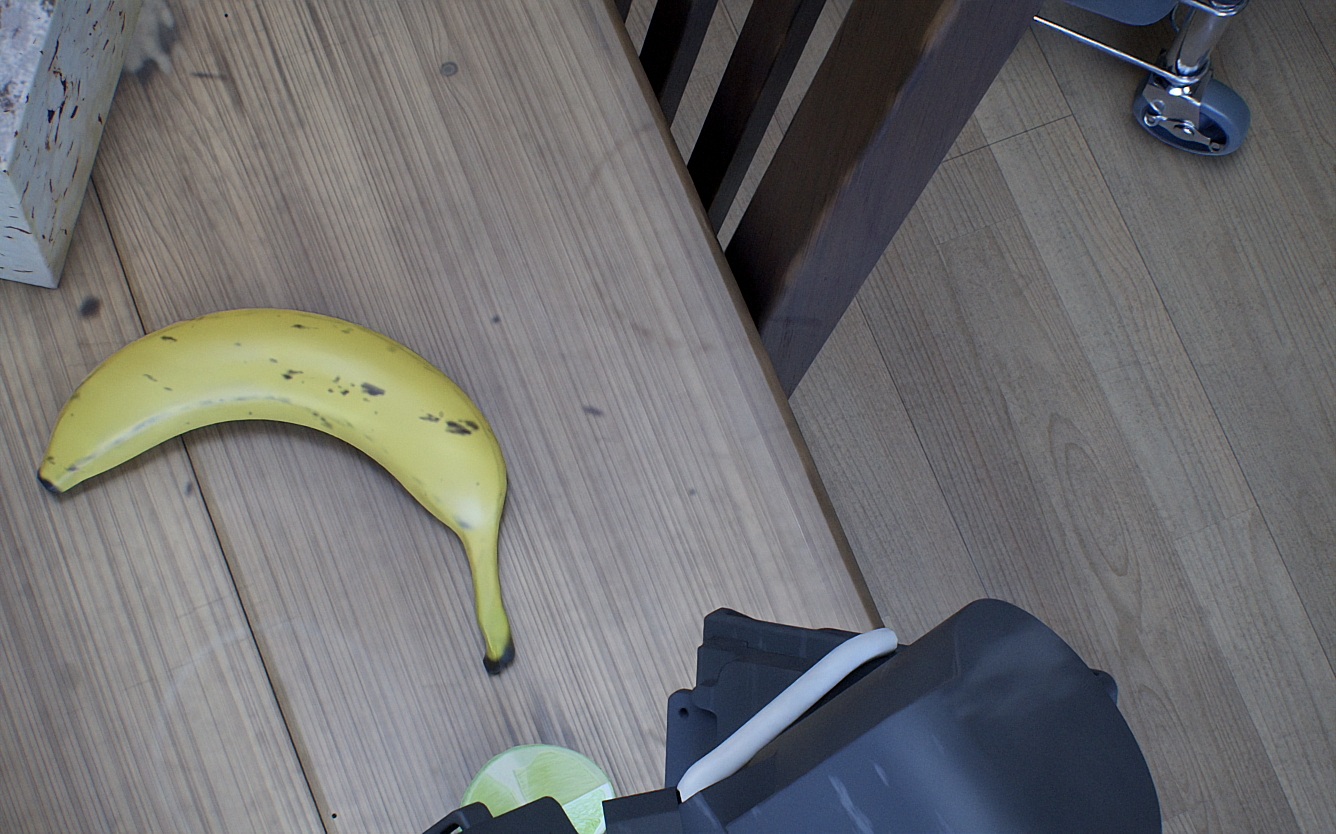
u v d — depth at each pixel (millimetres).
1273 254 1602
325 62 805
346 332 748
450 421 743
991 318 1586
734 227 1598
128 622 754
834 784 385
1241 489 1559
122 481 766
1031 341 1582
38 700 747
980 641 406
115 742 744
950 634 402
